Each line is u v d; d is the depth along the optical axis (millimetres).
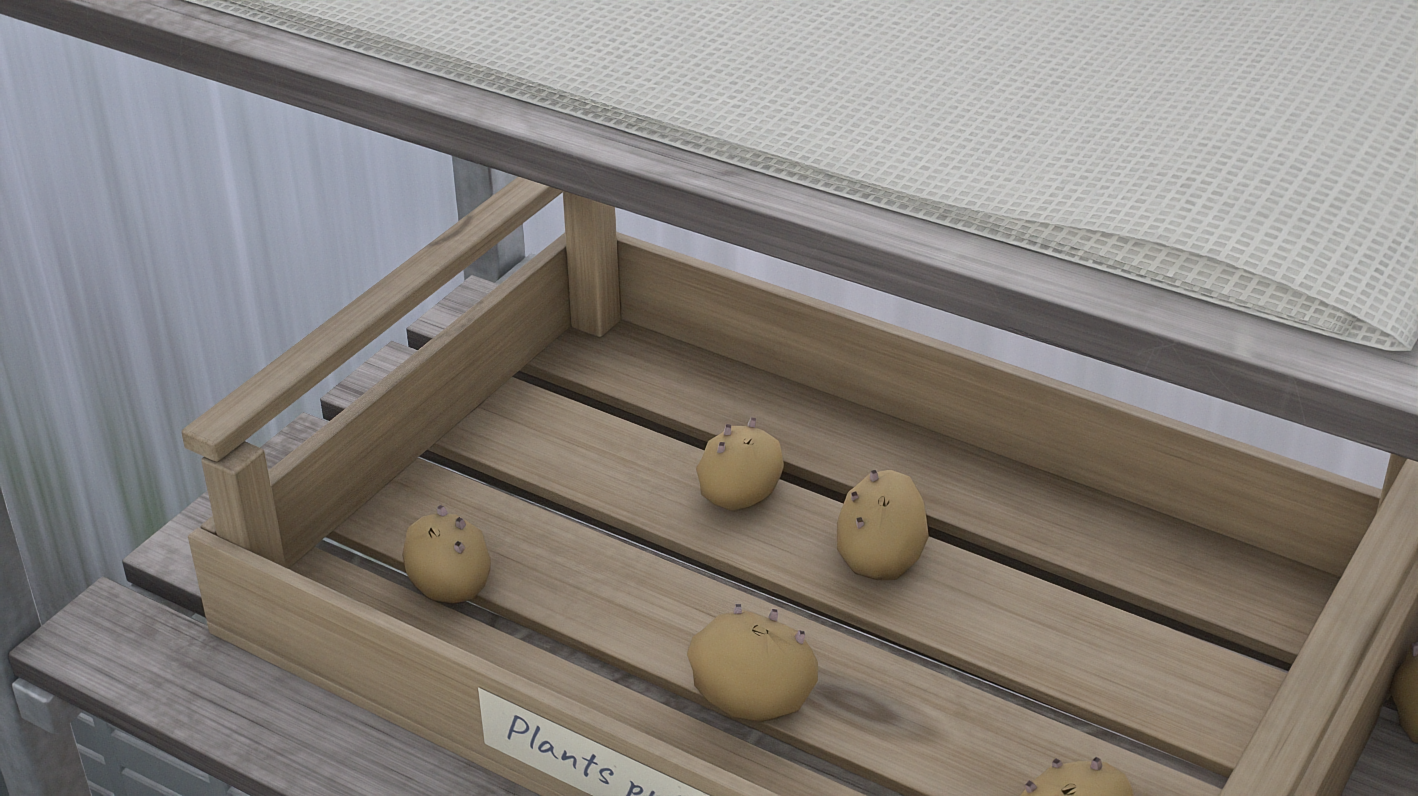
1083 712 930
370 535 1030
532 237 1506
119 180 1738
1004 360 1332
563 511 1074
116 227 1778
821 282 1380
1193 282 535
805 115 600
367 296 1001
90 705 958
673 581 1000
